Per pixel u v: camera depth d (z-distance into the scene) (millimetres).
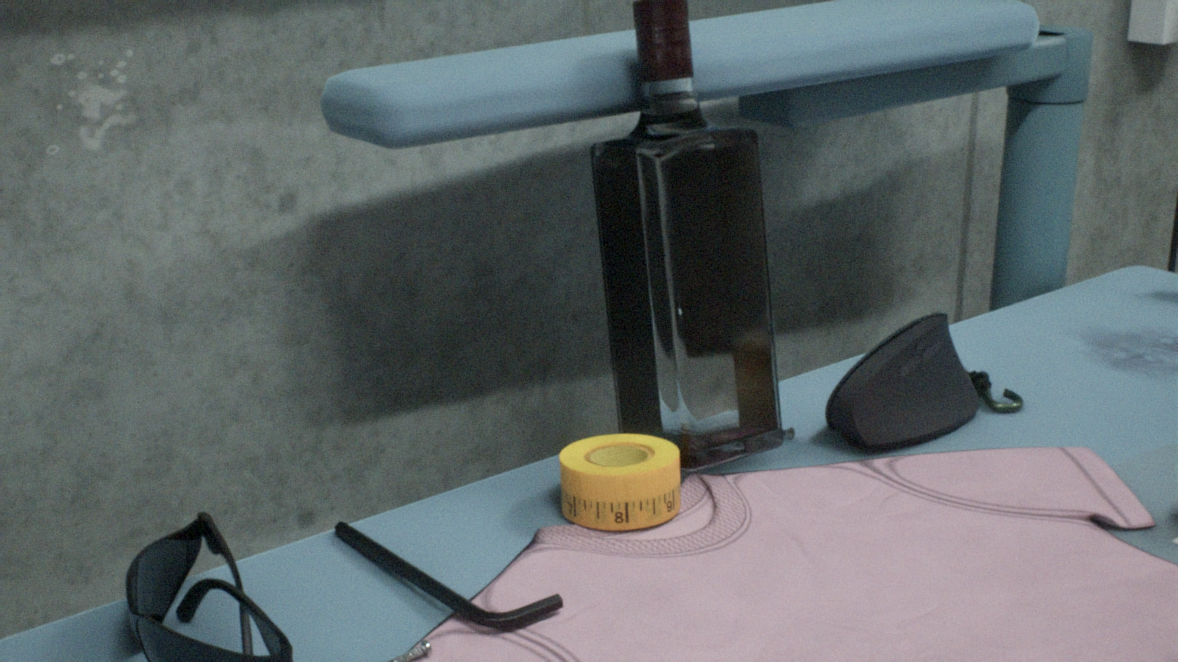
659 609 759
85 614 764
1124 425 984
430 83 832
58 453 880
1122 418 994
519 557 814
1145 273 1281
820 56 986
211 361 927
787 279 1234
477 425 1069
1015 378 1060
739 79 951
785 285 1234
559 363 1103
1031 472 908
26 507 876
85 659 725
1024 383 1051
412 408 1030
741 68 949
